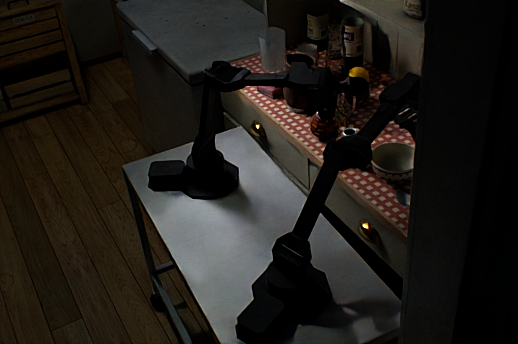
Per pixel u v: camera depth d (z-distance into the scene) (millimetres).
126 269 2824
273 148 2258
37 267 2875
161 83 2882
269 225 1916
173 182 2085
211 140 2057
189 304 2635
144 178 2151
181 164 2109
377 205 1752
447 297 1240
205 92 1879
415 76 1730
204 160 2041
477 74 972
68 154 3591
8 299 2729
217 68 1830
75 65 3875
